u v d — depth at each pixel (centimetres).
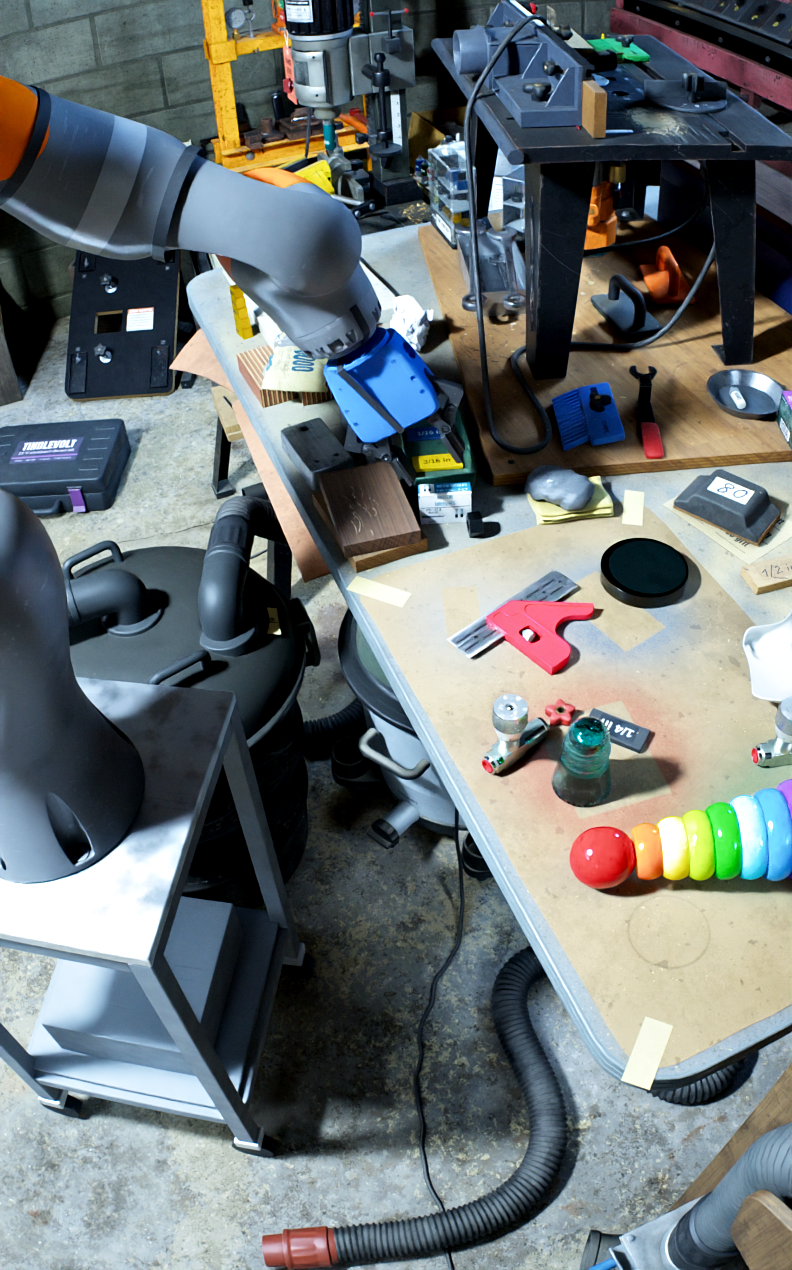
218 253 91.4
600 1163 151.6
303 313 100.5
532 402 137.5
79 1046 145.4
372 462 132.2
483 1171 152.3
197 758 119.8
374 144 200.6
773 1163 60.3
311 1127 159.3
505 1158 153.7
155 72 312.7
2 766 99.3
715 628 109.5
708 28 253.4
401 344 107.2
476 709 103.6
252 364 146.9
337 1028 172.1
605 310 153.4
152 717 124.5
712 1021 78.6
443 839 198.8
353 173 217.9
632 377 141.8
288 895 191.7
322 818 203.8
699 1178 95.5
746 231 130.5
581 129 120.9
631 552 116.2
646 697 103.4
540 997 174.1
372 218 203.5
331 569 122.2
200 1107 143.0
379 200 210.4
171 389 314.7
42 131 79.8
